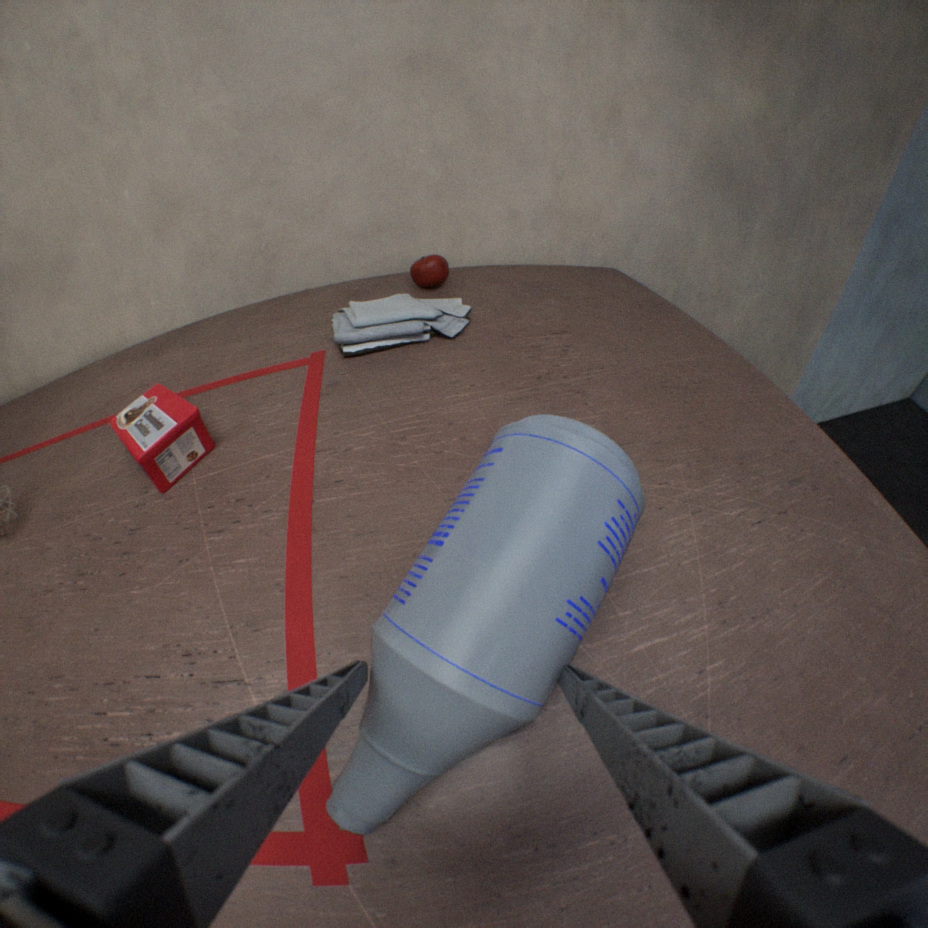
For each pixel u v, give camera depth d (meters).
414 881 0.108
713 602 0.206
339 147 0.480
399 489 0.282
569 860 0.112
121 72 0.247
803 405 1.497
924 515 1.138
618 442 0.314
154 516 0.263
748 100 0.445
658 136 0.531
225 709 0.165
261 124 0.403
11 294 0.390
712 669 0.174
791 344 1.119
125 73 0.251
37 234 0.351
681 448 0.309
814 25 0.290
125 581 0.217
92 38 0.195
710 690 0.165
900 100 0.373
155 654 0.181
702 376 0.400
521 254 0.729
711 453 0.304
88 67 0.220
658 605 0.210
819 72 0.366
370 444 0.317
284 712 0.083
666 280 0.833
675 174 0.604
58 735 0.125
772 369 1.206
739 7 0.293
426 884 0.107
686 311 0.920
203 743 0.059
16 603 0.185
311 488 0.284
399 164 0.534
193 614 0.206
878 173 0.555
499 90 0.447
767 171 0.585
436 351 0.423
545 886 0.103
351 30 0.320
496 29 0.353
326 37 0.319
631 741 0.068
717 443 0.314
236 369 0.427
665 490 0.275
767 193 0.635
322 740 0.088
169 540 0.247
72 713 0.138
